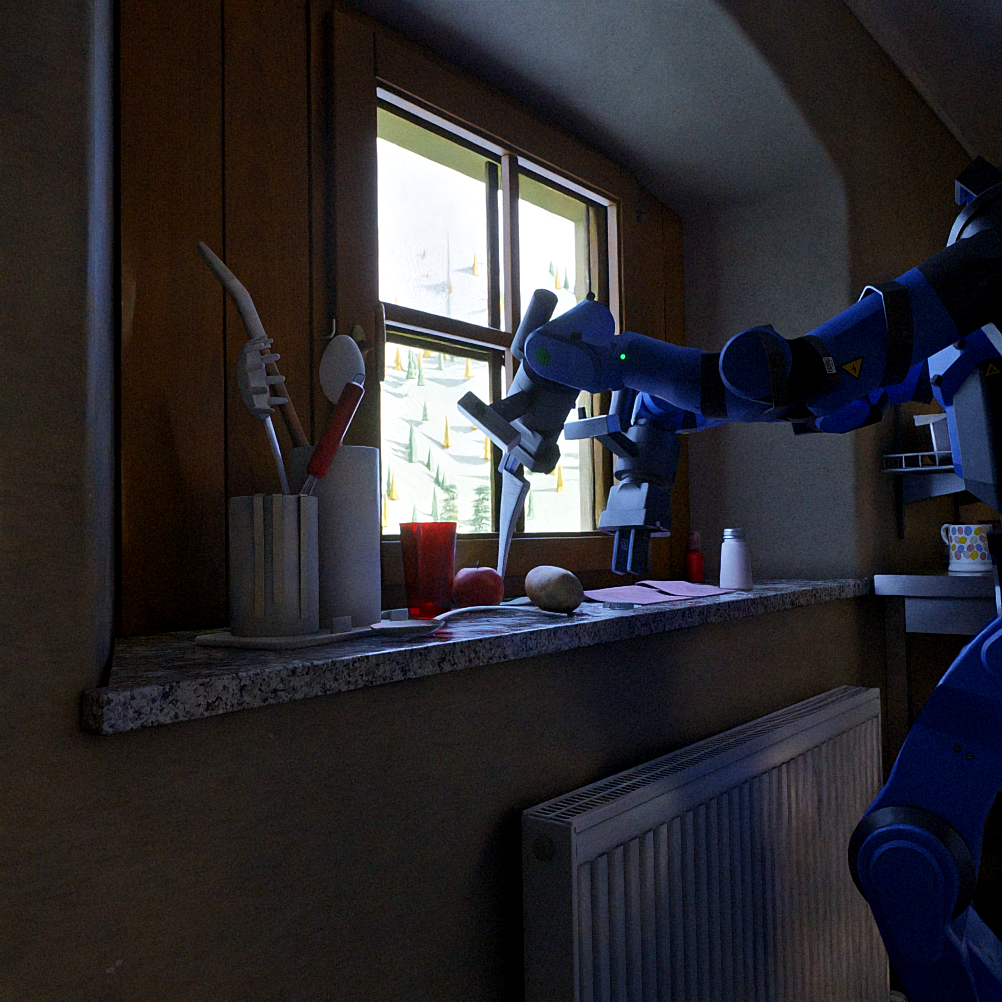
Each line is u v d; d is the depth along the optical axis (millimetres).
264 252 1186
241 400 1151
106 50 898
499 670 1032
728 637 1473
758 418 1076
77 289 677
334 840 843
